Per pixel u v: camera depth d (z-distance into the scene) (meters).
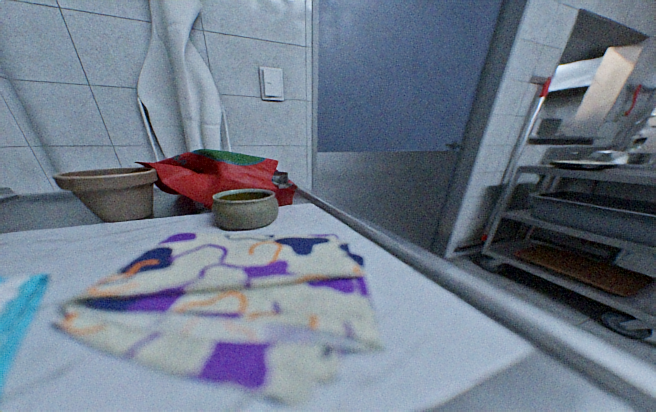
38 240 0.271
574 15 1.056
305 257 0.205
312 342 0.122
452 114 1.167
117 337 0.130
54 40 0.531
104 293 0.141
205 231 0.300
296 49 0.714
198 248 0.215
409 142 1.144
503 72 1.045
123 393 0.106
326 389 0.108
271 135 0.797
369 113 0.999
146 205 0.352
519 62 1.057
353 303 0.151
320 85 0.876
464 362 0.122
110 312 0.144
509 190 1.207
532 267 1.198
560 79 3.287
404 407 0.101
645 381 0.103
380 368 0.118
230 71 0.677
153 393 0.106
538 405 0.104
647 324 0.871
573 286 1.034
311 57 0.738
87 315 0.139
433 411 0.102
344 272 0.175
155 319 0.140
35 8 0.502
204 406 0.101
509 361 0.125
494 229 1.312
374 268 0.213
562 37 1.086
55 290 0.180
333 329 0.130
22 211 0.394
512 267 1.458
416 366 0.119
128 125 0.645
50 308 0.160
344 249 0.219
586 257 1.294
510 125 1.217
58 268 0.211
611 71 1.458
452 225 1.421
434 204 1.414
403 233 1.426
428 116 1.119
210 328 0.133
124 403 0.102
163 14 0.520
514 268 1.446
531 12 0.965
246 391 0.105
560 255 1.303
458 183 1.338
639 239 0.888
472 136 1.220
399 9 0.863
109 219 0.330
